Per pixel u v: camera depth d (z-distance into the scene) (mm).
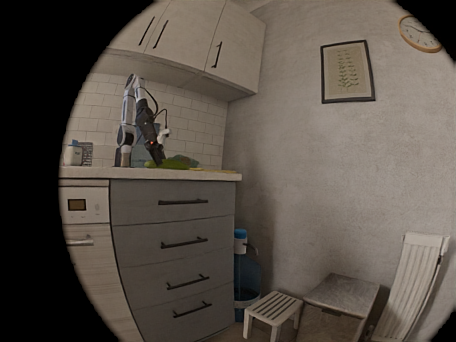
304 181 1094
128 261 491
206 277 722
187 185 685
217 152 1481
